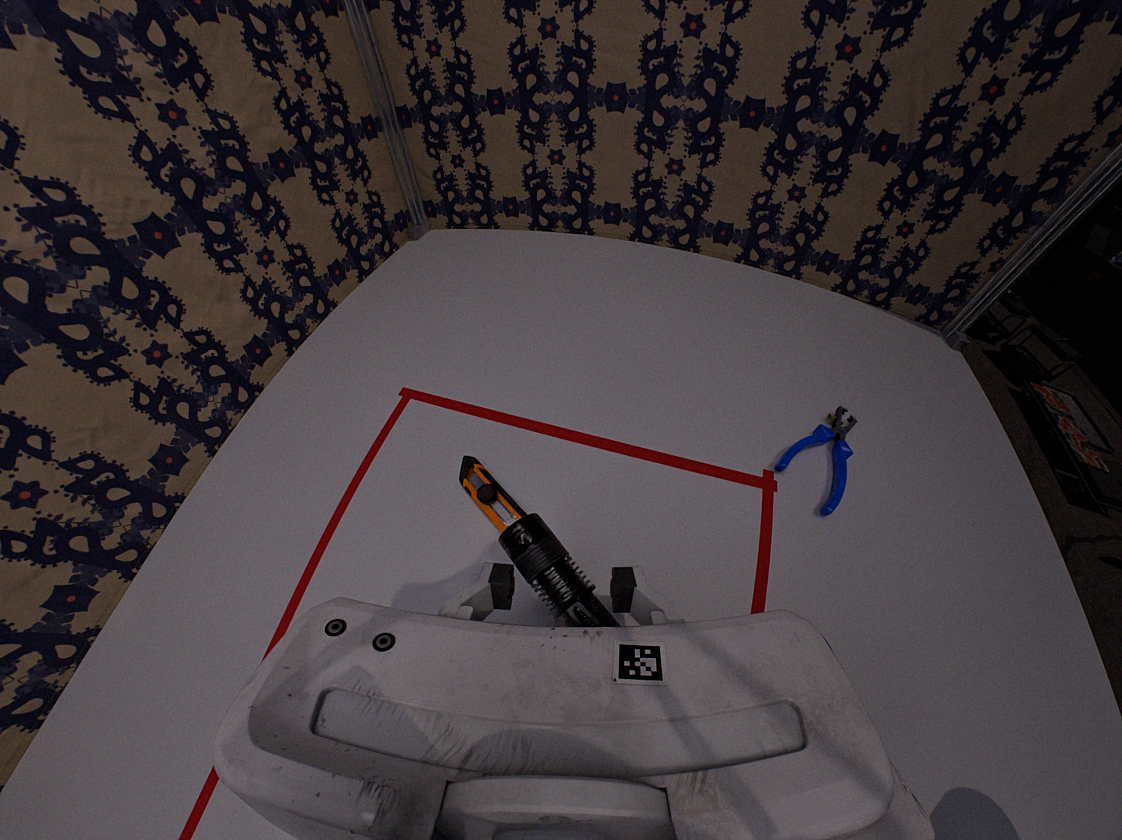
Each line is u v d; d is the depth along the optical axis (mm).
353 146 435
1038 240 254
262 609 249
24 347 143
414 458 348
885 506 281
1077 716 126
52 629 167
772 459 326
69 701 163
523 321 464
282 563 278
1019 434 1238
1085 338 1809
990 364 1592
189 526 297
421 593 268
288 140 329
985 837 103
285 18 241
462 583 274
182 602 243
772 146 366
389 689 74
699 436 348
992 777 124
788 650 86
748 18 246
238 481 336
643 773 57
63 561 182
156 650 210
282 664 70
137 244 212
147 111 174
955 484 282
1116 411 1253
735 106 340
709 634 98
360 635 91
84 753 140
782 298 490
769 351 417
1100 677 135
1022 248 279
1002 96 186
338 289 530
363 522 307
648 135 419
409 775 51
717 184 449
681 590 262
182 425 308
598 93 384
